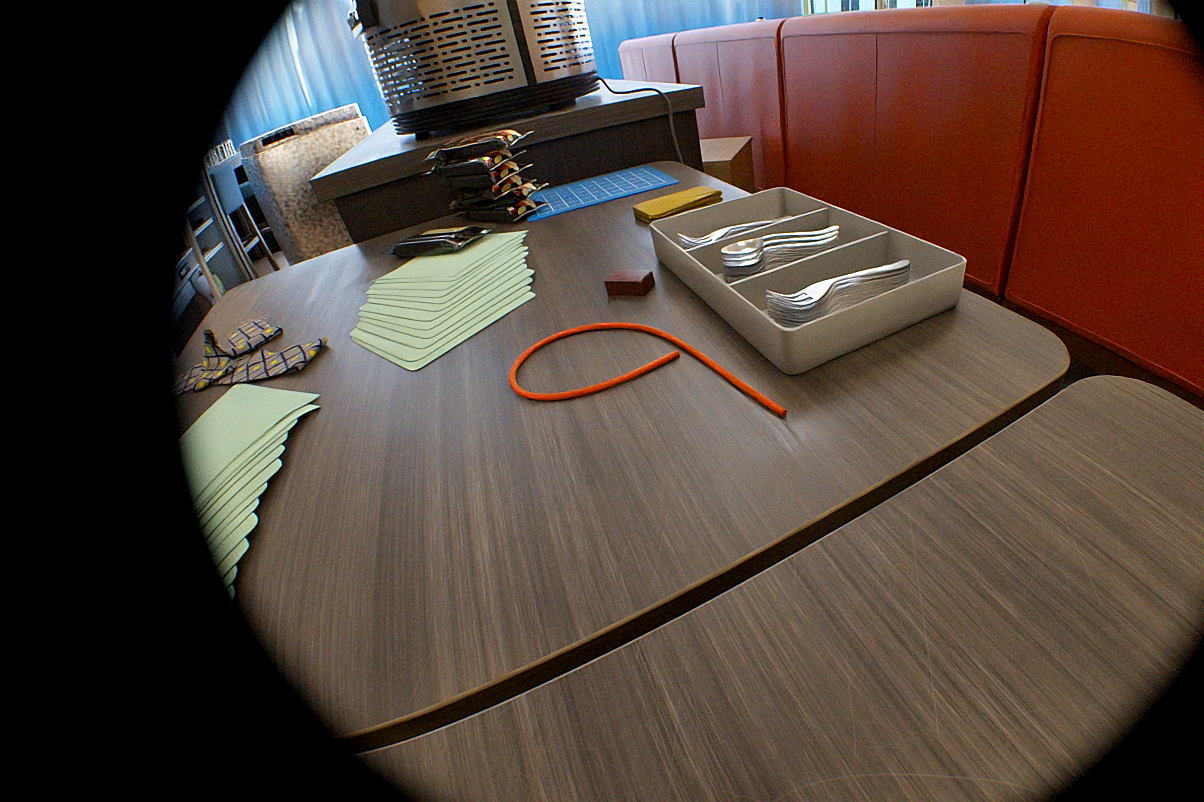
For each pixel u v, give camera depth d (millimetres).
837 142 1695
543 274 590
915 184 1452
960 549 240
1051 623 201
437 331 491
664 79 2851
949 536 247
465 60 825
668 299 499
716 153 1954
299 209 2627
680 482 298
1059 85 961
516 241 680
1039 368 346
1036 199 1117
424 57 841
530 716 194
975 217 1300
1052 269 1146
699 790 167
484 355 449
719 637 218
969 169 1258
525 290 552
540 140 919
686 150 1077
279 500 314
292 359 481
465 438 353
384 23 781
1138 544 224
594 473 312
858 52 1446
